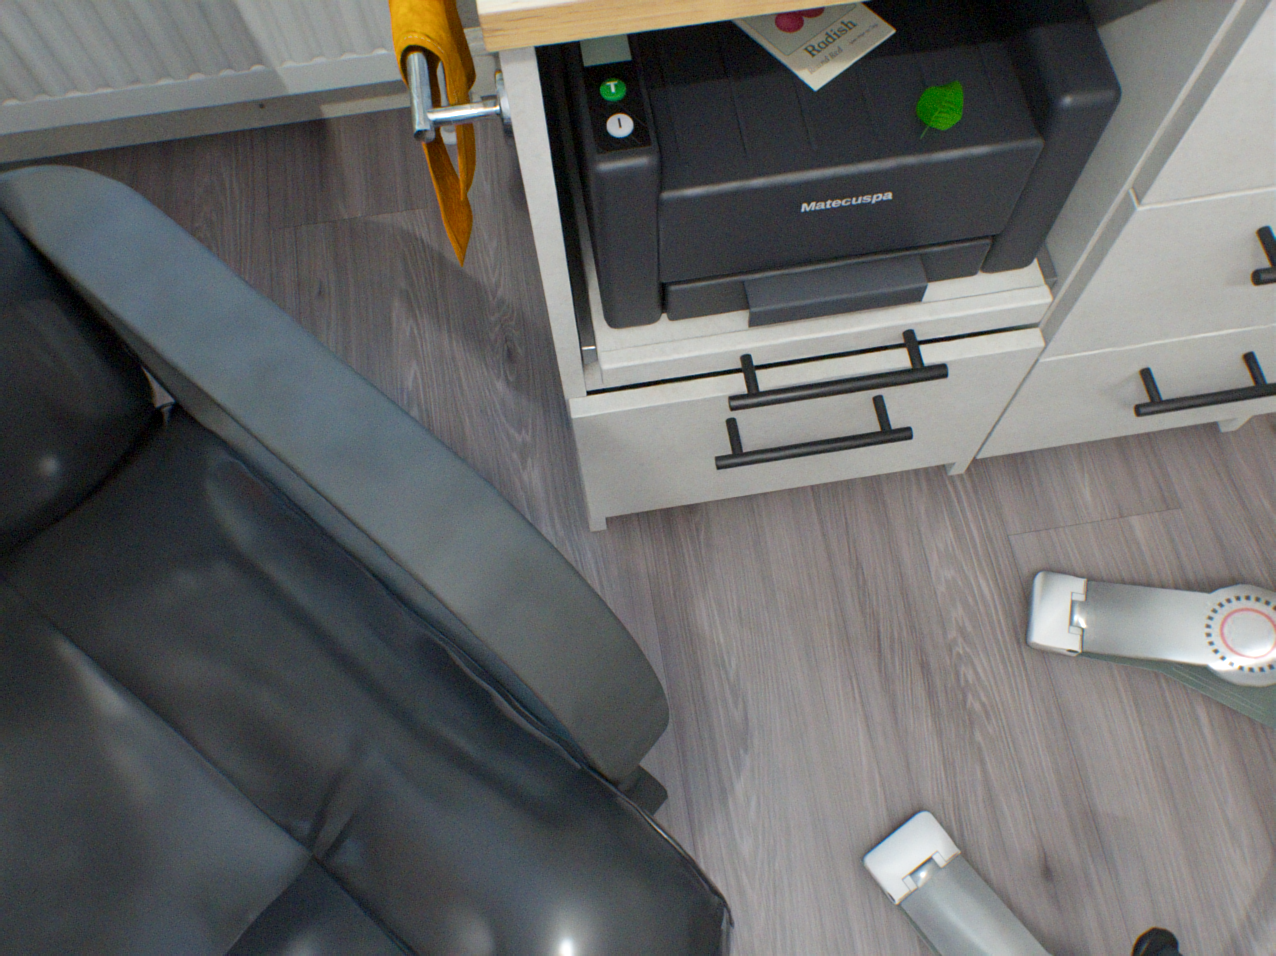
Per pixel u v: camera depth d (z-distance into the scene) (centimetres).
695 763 109.9
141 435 67.9
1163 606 110.1
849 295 79.2
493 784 56.1
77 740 61.4
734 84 72.7
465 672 61.7
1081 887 104.9
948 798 108.2
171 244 52.9
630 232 72.4
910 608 115.6
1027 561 117.4
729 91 72.7
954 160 70.9
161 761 60.7
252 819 59.6
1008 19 72.8
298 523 65.9
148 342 51.1
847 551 118.1
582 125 68.3
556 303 76.4
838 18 74.5
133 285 52.1
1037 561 117.4
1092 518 119.1
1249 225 78.3
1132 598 111.3
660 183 69.2
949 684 112.5
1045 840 106.6
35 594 63.4
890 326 84.4
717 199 70.7
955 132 71.1
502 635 48.4
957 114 71.3
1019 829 107.0
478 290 131.4
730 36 74.5
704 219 72.4
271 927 56.8
